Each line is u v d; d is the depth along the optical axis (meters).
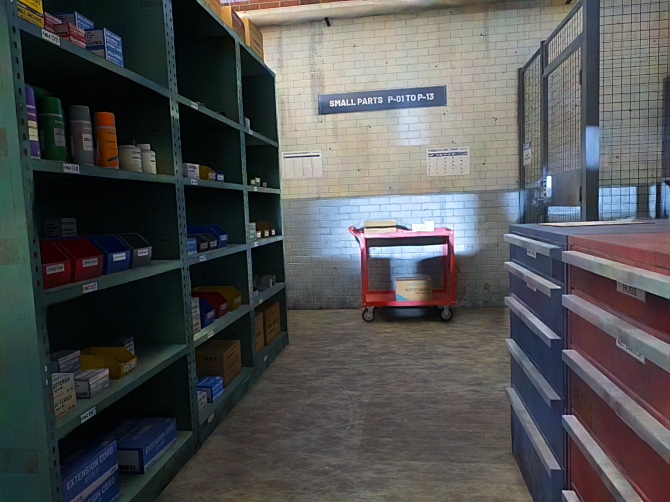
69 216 2.162
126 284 2.270
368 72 5.145
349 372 3.327
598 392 1.064
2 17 1.263
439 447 2.251
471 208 5.131
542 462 1.539
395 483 1.974
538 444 1.604
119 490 1.818
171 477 2.055
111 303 2.289
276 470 2.107
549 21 4.867
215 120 2.860
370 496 1.892
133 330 2.286
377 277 5.329
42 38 1.385
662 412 0.856
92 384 1.633
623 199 4.925
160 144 2.186
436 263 5.231
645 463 0.924
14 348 1.348
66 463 1.601
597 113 3.134
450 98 5.059
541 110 4.138
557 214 5.022
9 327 1.345
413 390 2.956
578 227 1.668
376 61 5.124
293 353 3.820
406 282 4.775
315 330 4.517
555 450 1.503
